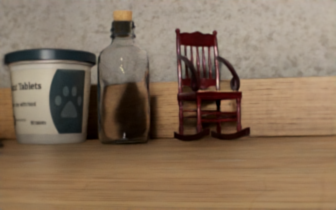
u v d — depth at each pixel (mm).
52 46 600
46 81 437
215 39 472
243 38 553
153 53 574
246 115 512
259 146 330
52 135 440
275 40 546
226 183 137
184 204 103
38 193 122
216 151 285
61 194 120
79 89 452
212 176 155
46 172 176
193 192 121
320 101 497
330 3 535
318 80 498
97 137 544
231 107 515
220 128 467
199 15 564
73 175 165
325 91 497
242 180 143
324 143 347
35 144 430
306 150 274
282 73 543
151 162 215
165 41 571
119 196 116
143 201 108
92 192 123
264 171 167
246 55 552
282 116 505
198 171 172
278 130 505
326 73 534
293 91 503
